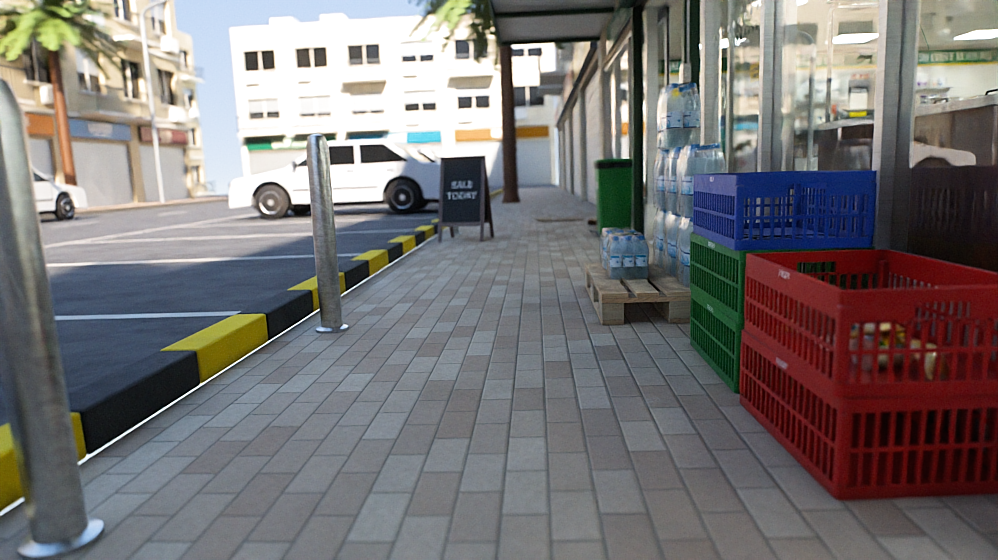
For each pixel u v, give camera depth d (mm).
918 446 1304
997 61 9562
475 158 6887
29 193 1167
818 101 9644
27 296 1168
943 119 1999
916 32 1917
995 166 1774
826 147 2831
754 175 1872
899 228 2018
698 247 2391
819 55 9684
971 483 1316
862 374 1411
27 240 1163
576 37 9791
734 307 1982
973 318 1256
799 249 1898
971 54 9565
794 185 2430
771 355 1652
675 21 7499
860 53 9648
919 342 1389
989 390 1278
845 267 1833
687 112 3285
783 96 2998
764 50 2967
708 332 2277
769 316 1668
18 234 1150
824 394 1368
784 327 1574
